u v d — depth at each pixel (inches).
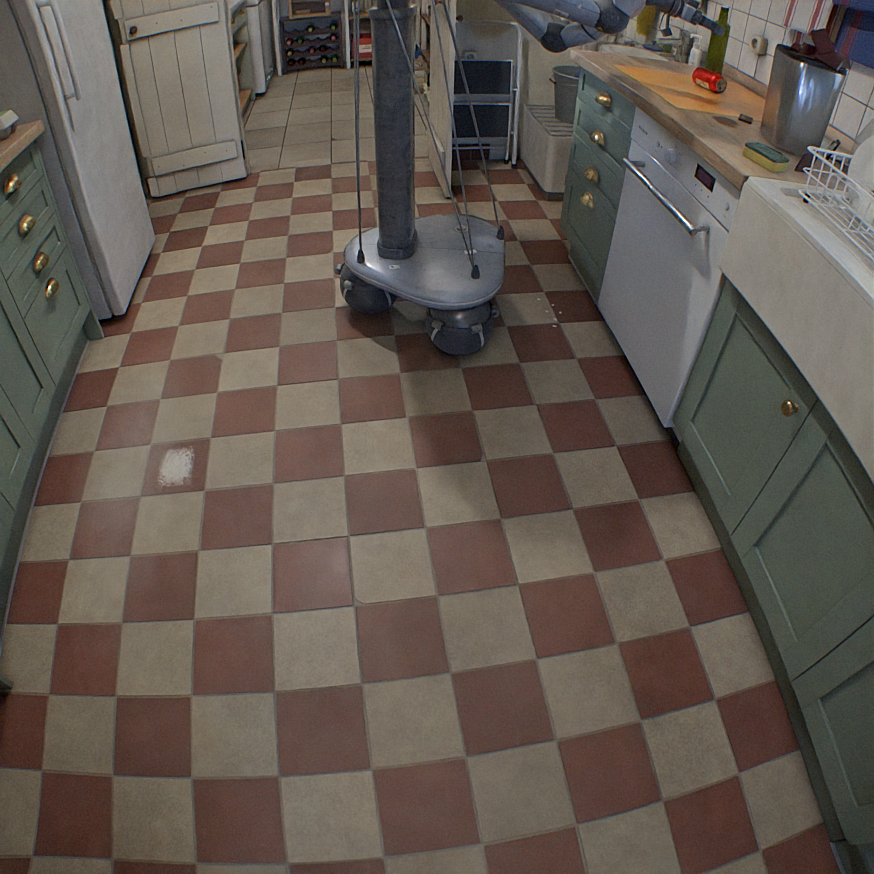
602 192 74.06
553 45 57.12
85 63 61.60
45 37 50.66
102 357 78.39
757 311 43.61
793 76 41.84
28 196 56.64
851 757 34.77
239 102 105.93
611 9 42.49
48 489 62.59
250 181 116.40
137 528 59.81
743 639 52.69
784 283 39.51
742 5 61.57
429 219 82.54
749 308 46.91
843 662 36.79
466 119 111.32
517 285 90.46
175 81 95.35
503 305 86.81
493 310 74.38
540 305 87.13
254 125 142.08
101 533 59.08
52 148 60.40
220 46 93.37
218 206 108.78
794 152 47.46
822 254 34.56
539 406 73.14
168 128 102.12
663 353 63.13
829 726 37.92
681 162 52.13
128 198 83.01
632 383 76.44
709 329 53.93
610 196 71.94
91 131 66.52
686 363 58.41
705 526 61.69
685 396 60.32
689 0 48.54
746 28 62.49
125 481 63.91
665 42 76.02
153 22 84.18
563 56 107.16
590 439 69.74
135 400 72.63
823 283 35.08
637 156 61.11
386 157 64.76
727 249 46.28
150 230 94.33
